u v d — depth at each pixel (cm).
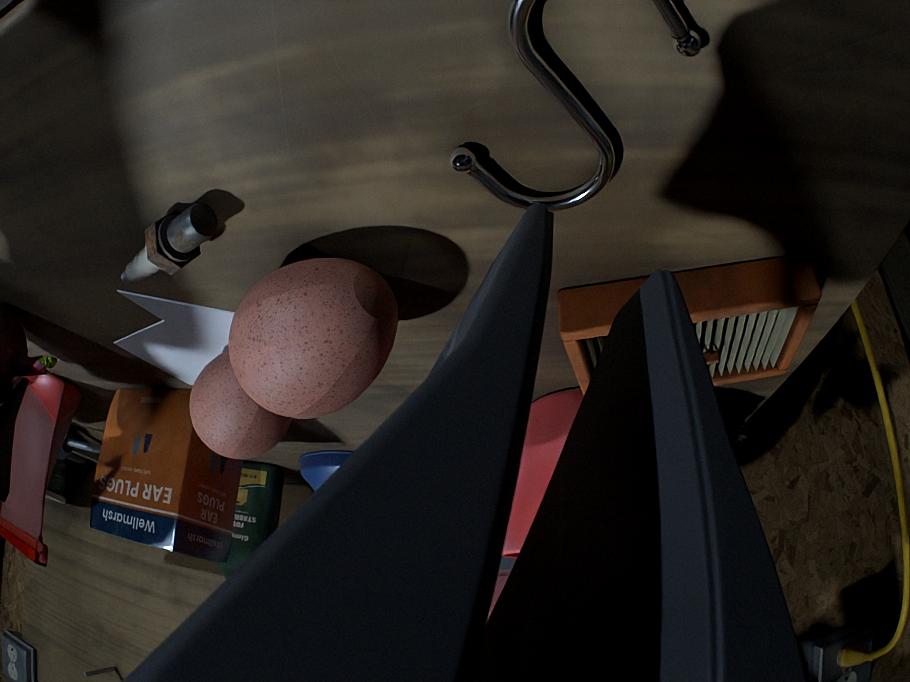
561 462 7.5
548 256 5.9
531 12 11.0
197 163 15.6
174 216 17.3
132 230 18.7
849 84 10.8
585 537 6.1
